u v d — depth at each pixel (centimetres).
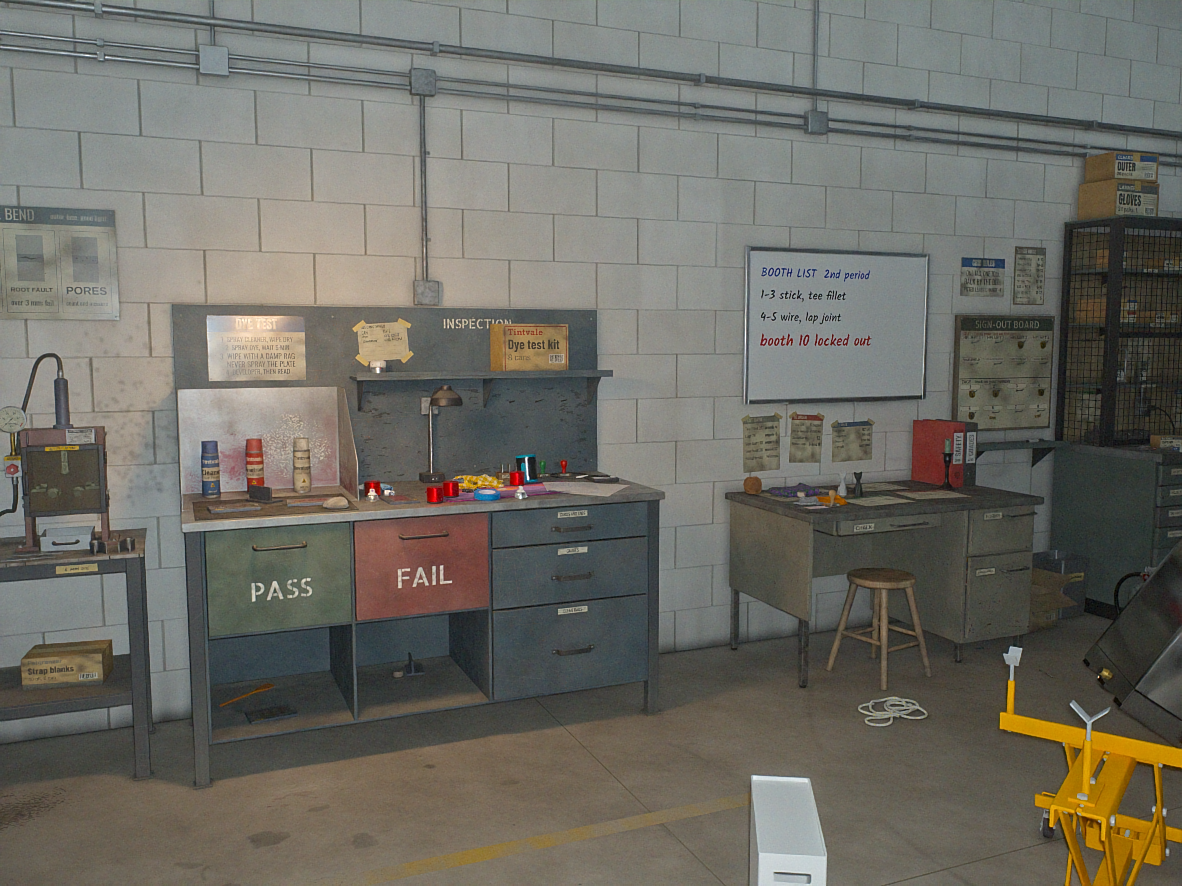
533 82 422.0
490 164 418.0
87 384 366.4
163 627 384.8
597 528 377.7
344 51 390.9
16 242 352.8
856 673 444.7
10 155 350.3
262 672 392.6
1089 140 548.4
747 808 316.3
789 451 489.7
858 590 514.7
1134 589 438.4
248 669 390.4
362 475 406.6
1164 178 573.7
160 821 307.7
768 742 368.3
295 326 390.7
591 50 430.8
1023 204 534.0
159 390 376.1
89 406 367.4
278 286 389.5
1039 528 560.7
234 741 369.1
